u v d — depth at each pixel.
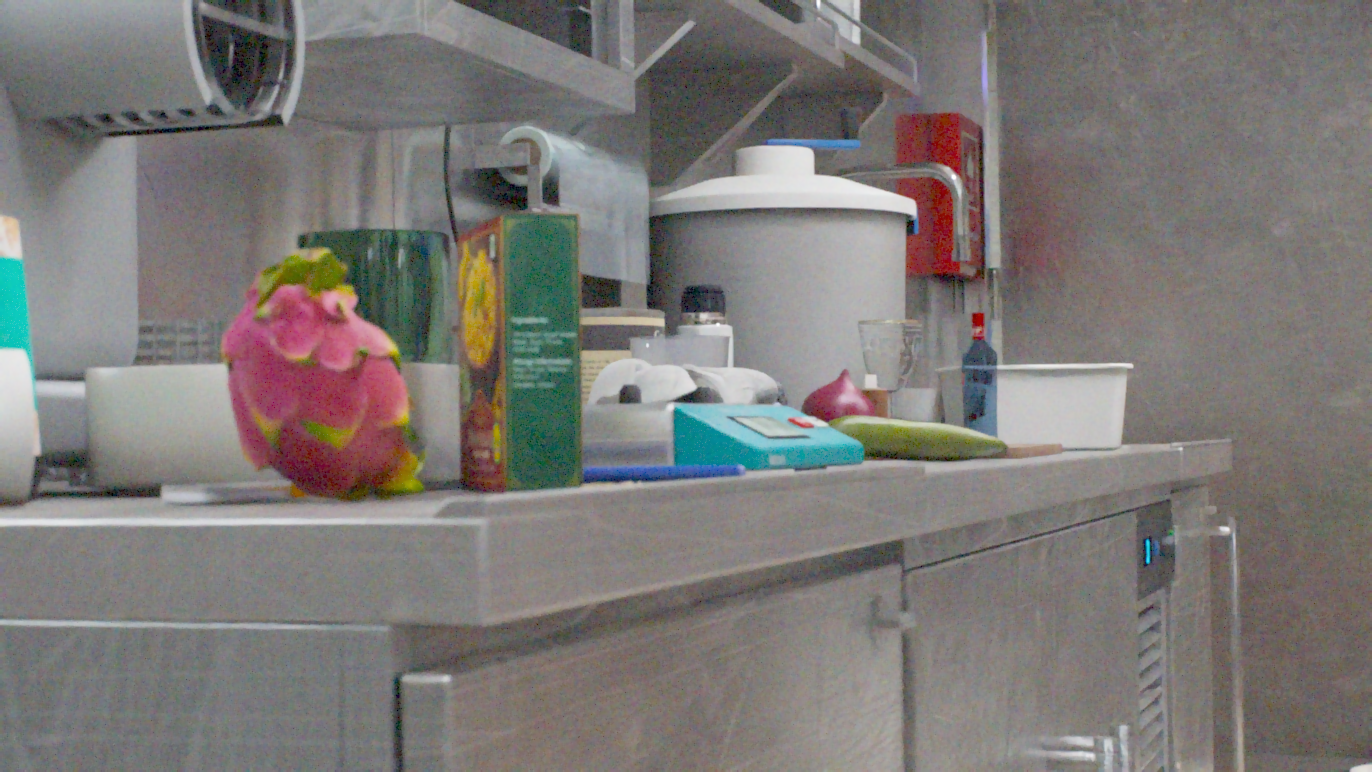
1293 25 4.654
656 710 1.048
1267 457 4.669
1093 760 1.977
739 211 2.747
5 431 0.985
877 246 2.792
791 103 3.654
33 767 0.886
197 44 1.200
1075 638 2.154
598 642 0.981
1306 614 4.629
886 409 2.402
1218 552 4.714
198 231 1.944
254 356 0.971
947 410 2.798
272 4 1.302
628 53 2.128
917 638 1.530
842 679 1.363
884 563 1.492
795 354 2.741
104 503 1.064
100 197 1.311
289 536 0.854
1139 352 4.796
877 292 2.792
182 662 0.867
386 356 0.998
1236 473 4.698
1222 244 4.717
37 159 1.253
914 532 1.480
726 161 3.363
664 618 1.075
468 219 2.478
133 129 1.266
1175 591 2.950
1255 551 4.678
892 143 4.364
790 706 1.257
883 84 3.528
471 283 1.160
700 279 2.770
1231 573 3.295
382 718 0.841
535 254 1.082
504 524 0.845
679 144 3.035
